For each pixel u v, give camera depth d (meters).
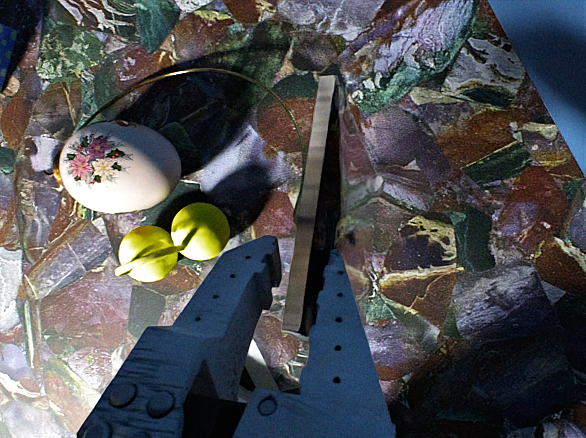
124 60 0.273
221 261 0.163
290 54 0.255
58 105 0.282
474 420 0.246
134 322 0.280
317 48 0.252
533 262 0.238
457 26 0.239
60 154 0.252
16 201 0.290
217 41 0.262
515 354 0.241
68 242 0.285
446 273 0.245
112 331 0.282
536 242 0.237
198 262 0.270
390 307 0.252
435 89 0.242
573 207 0.233
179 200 0.271
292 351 0.263
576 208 0.233
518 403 0.242
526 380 0.241
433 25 0.241
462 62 0.239
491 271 0.241
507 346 0.242
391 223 0.249
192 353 0.120
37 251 0.289
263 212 0.262
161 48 0.268
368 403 0.116
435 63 0.242
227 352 0.139
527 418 0.242
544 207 0.235
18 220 0.291
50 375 0.292
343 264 0.158
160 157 0.231
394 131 0.247
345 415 0.107
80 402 0.289
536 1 0.191
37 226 0.288
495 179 0.239
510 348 0.241
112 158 0.225
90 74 0.277
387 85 0.247
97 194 0.232
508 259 0.240
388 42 0.245
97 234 0.281
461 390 0.247
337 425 0.106
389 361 0.253
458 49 0.239
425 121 0.244
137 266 0.225
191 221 0.240
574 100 0.202
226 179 0.265
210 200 0.267
